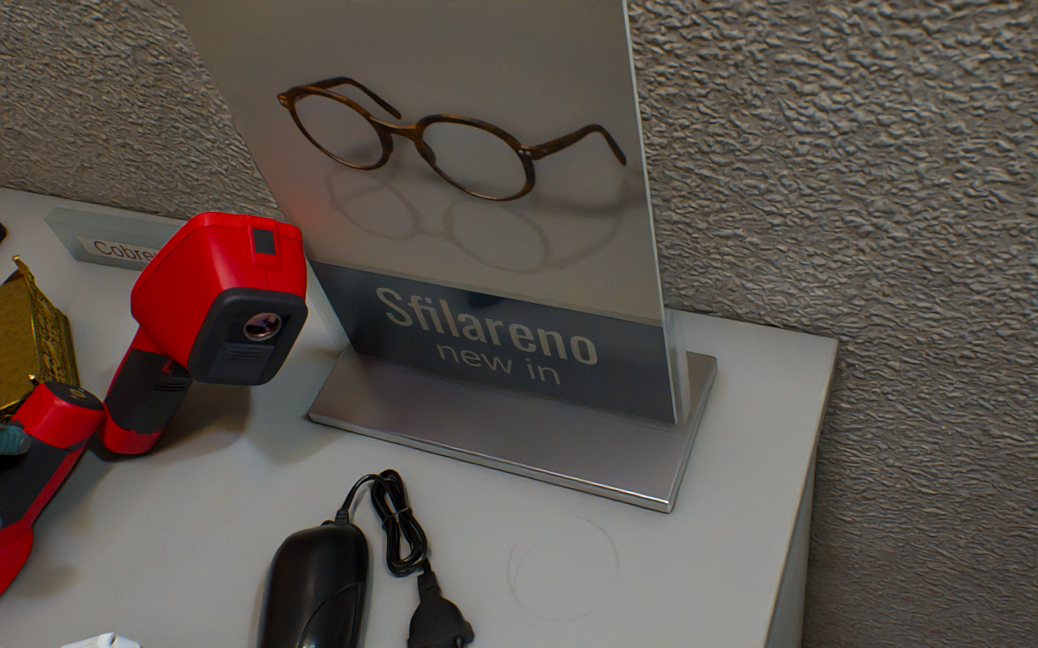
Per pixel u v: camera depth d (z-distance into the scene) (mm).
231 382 525
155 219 774
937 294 537
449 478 580
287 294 510
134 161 734
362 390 617
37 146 769
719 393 582
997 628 805
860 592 845
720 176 528
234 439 627
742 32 453
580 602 519
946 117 448
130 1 594
